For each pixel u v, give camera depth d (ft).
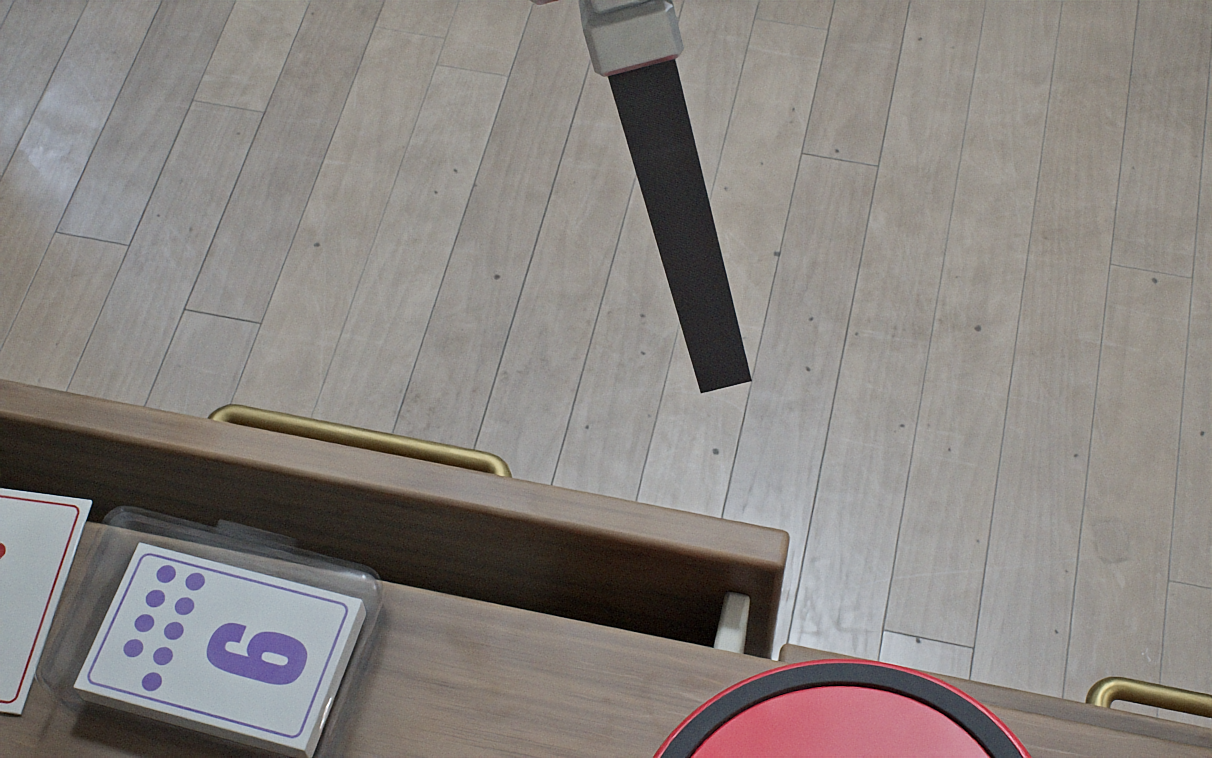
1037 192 5.667
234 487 2.391
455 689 2.124
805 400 5.310
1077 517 5.100
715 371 1.310
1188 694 2.342
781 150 5.772
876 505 5.133
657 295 5.506
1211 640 4.906
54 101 5.942
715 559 2.248
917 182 5.697
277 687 2.072
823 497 5.150
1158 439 5.218
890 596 4.992
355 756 2.085
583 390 5.345
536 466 5.221
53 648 2.161
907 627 4.945
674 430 5.270
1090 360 5.356
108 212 5.711
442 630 2.161
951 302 5.469
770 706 1.754
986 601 4.978
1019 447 5.216
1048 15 6.028
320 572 2.204
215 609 2.122
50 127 5.888
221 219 5.687
